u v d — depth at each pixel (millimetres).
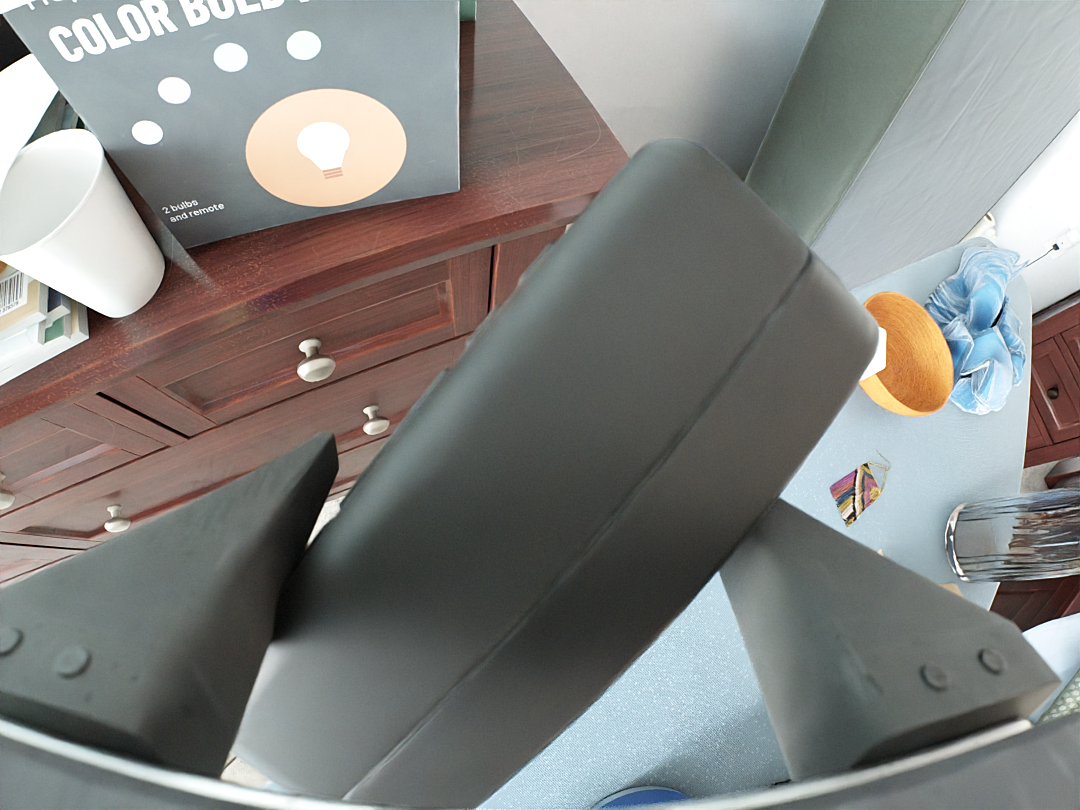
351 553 74
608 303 74
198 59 159
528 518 75
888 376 423
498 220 297
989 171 877
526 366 73
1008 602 910
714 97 987
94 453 386
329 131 223
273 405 473
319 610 74
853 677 53
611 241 74
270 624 74
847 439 403
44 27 118
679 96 949
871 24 514
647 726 310
